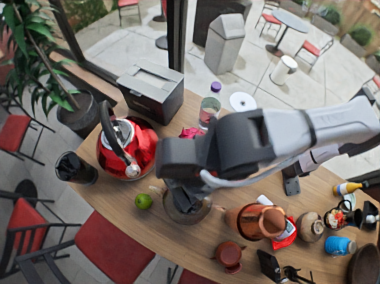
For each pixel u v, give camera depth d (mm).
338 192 563
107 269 499
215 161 211
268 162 184
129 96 485
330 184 611
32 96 707
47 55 726
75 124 1092
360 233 527
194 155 200
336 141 193
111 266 509
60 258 789
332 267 441
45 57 701
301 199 554
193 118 615
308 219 473
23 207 645
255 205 316
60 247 413
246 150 171
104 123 297
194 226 447
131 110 574
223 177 199
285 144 169
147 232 408
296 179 577
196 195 296
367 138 182
